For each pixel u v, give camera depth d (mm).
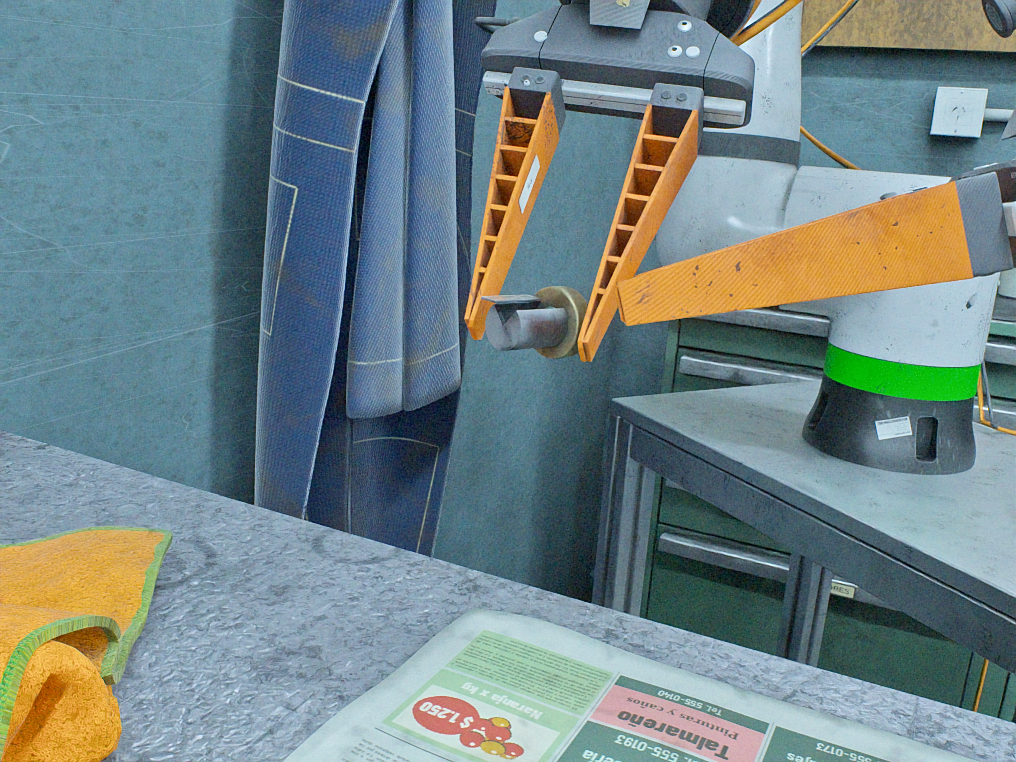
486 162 1323
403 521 1228
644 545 1006
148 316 814
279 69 852
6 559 414
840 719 354
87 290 751
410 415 1188
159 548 417
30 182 688
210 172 851
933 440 810
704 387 1429
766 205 831
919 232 286
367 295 906
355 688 357
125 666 360
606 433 2011
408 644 390
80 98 713
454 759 318
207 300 876
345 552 471
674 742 334
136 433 825
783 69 829
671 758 325
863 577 700
